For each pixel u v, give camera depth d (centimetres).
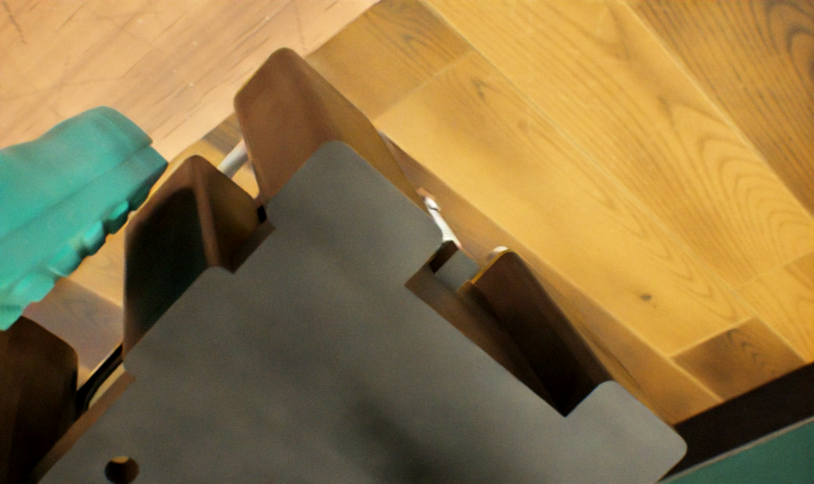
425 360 11.6
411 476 12.2
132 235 13.1
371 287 11.0
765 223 147.3
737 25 119.8
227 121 124.3
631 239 147.5
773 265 154.9
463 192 137.2
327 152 10.3
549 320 13.7
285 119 11.5
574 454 12.6
